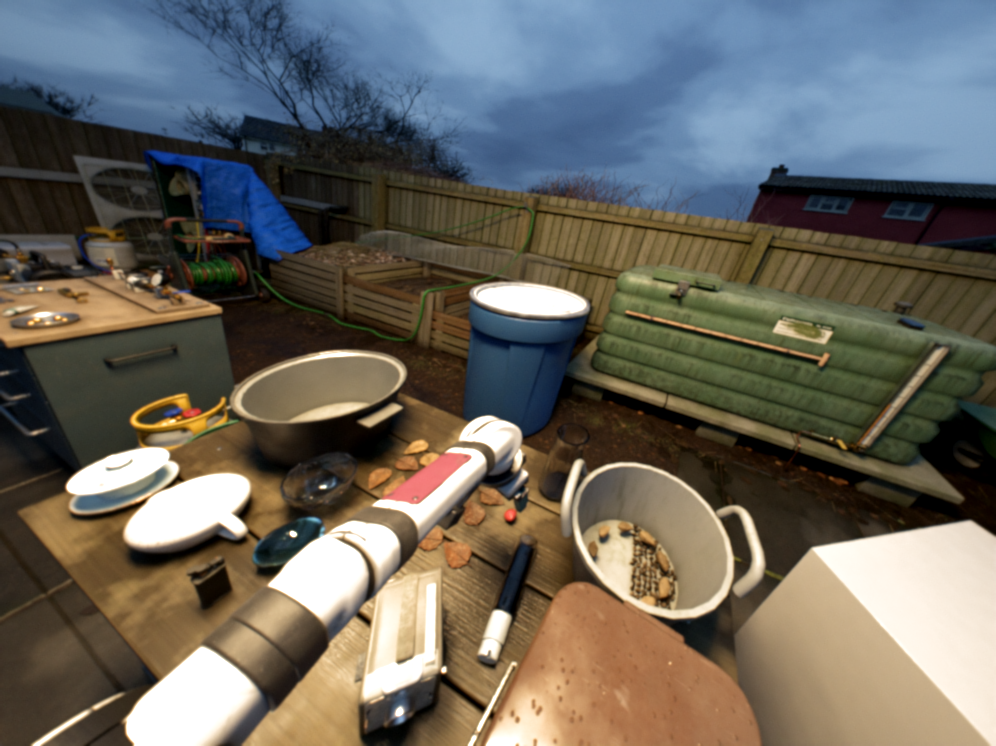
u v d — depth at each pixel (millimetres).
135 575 446
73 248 3212
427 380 2105
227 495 512
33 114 2843
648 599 484
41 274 1541
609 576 530
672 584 529
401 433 780
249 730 135
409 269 3364
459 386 2092
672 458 1723
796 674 589
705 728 282
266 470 631
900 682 458
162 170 3147
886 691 471
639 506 622
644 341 1959
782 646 619
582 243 3004
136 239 3623
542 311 1451
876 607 510
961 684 430
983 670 449
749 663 678
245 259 2765
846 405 1649
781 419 1777
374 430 699
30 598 845
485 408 1595
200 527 472
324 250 3125
